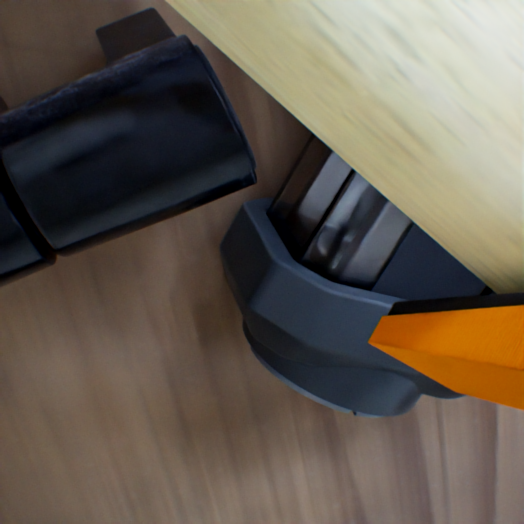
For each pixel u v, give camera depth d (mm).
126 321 193
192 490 219
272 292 157
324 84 68
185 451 213
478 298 74
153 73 126
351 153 75
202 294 194
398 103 66
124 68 128
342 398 167
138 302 191
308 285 154
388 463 230
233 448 216
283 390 211
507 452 238
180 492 219
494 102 65
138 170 125
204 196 132
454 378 81
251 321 162
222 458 216
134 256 186
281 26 67
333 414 218
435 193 71
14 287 183
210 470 217
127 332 194
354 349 160
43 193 124
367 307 156
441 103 65
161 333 196
